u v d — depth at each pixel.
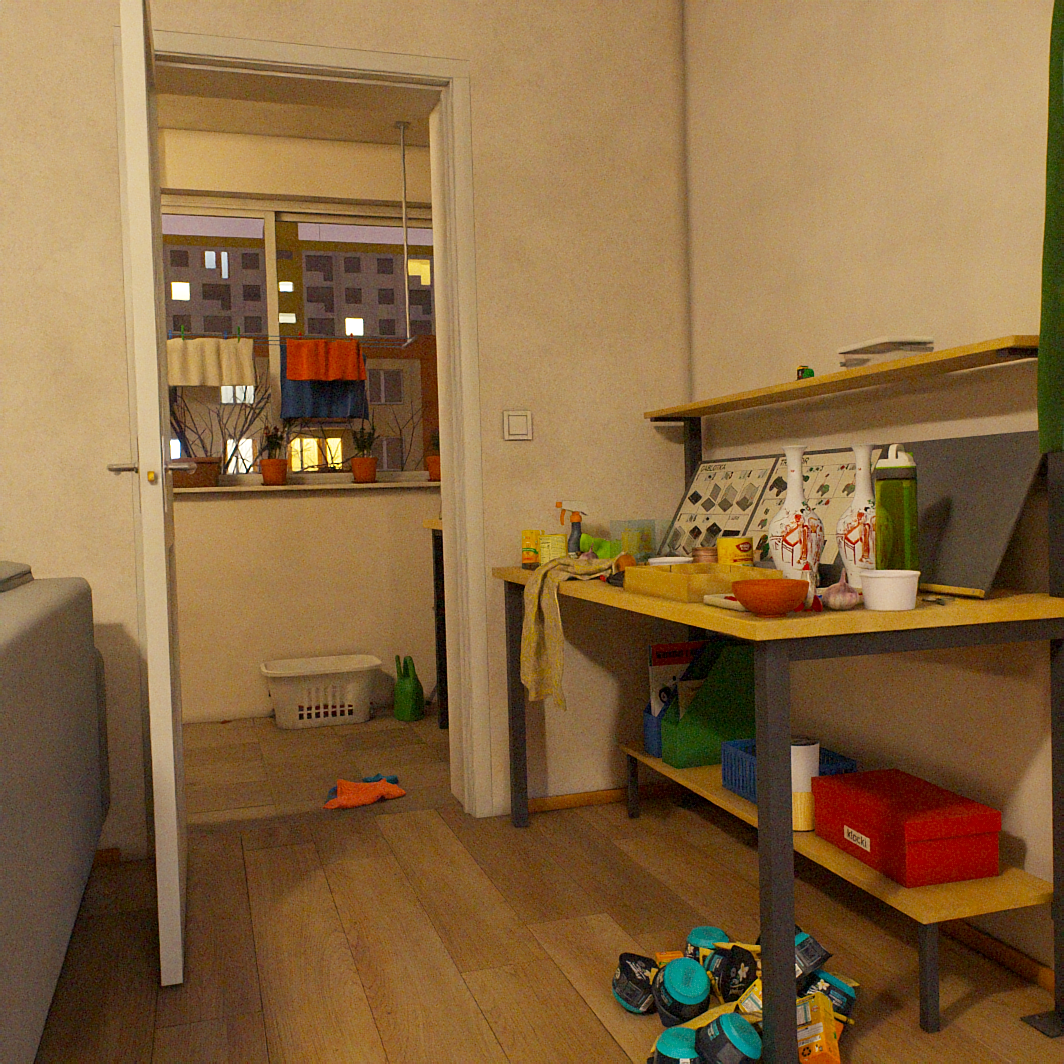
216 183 4.547
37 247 2.707
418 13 2.985
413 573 4.845
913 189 2.233
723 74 2.998
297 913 2.416
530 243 3.100
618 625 3.212
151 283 2.013
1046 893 1.848
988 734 2.081
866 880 1.930
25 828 1.487
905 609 1.688
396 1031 1.865
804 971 1.817
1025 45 1.921
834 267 2.518
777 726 1.623
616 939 2.223
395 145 4.773
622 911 2.371
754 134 2.847
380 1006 1.959
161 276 2.709
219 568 4.589
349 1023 1.899
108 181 2.754
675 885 2.519
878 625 1.649
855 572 1.963
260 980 2.081
